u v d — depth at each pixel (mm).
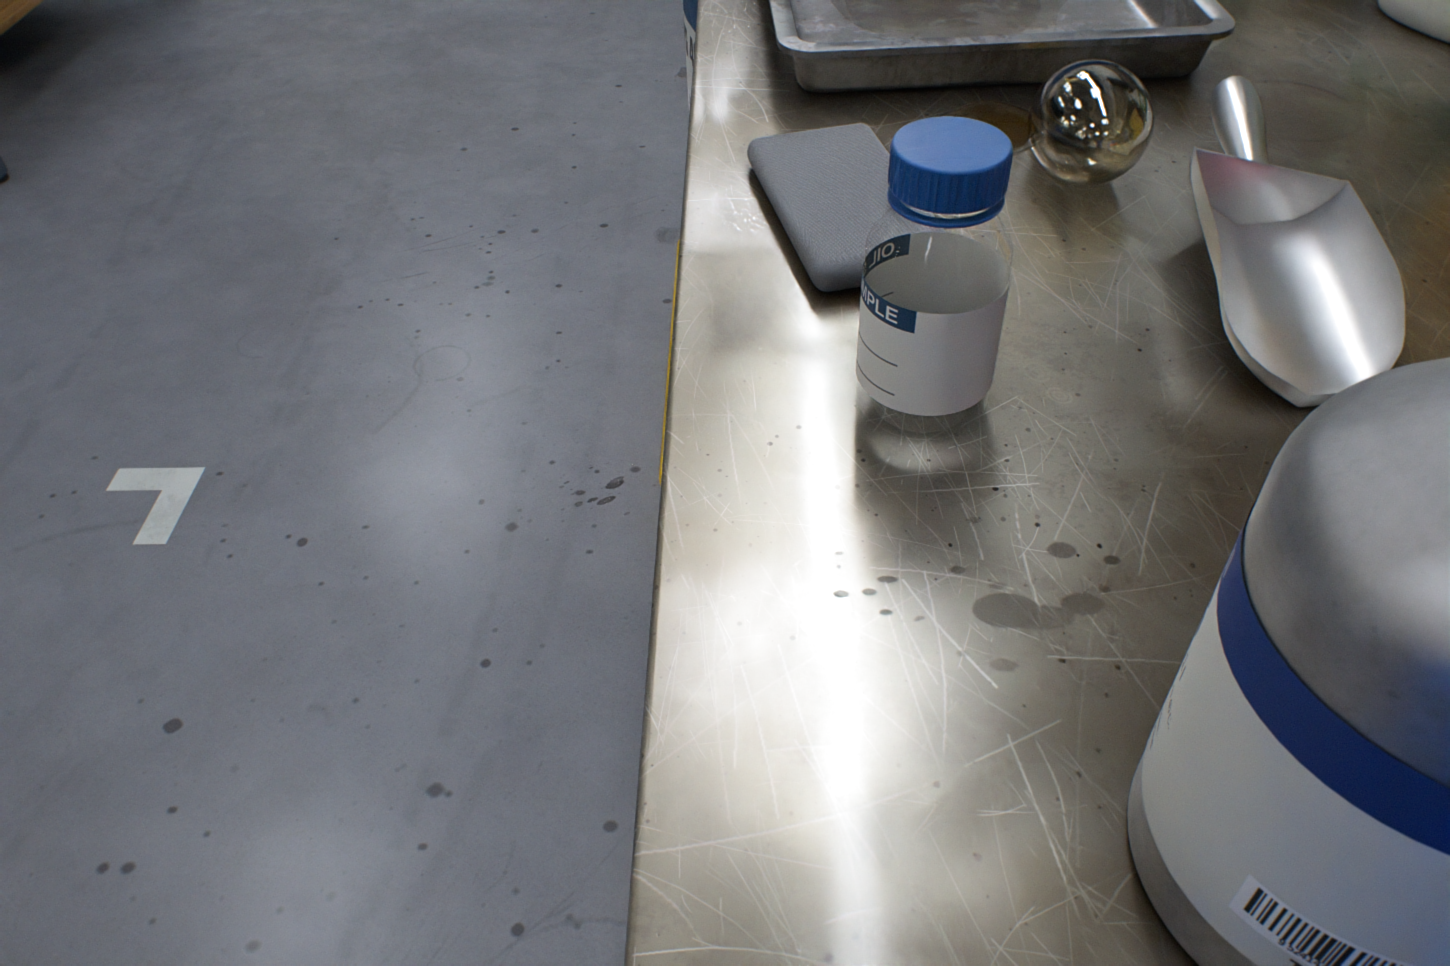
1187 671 250
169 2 3194
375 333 1979
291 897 1214
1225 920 246
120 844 1266
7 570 1582
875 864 288
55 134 2594
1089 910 277
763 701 326
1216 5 617
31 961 1170
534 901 1203
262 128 2586
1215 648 230
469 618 1494
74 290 2107
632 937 276
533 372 1883
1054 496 384
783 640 342
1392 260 439
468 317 2007
